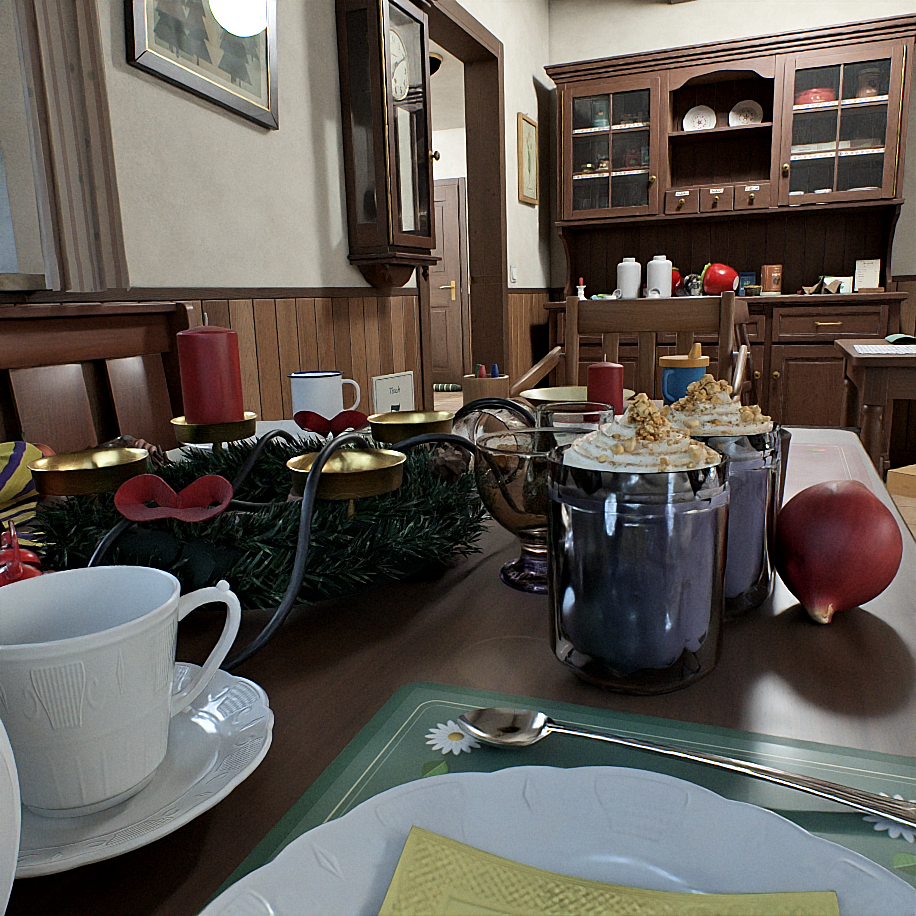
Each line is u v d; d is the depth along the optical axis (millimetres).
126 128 1594
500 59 3611
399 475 478
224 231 1890
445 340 8004
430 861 238
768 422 458
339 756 321
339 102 2352
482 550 593
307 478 442
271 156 2051
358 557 474
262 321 2037
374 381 831
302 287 2200
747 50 3716
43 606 322
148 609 328
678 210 3974
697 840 243
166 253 1714
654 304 1696
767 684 379
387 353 2707
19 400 1336
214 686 357
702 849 240
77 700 267
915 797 284
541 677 393
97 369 1546
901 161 3595
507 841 249
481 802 262
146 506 481
